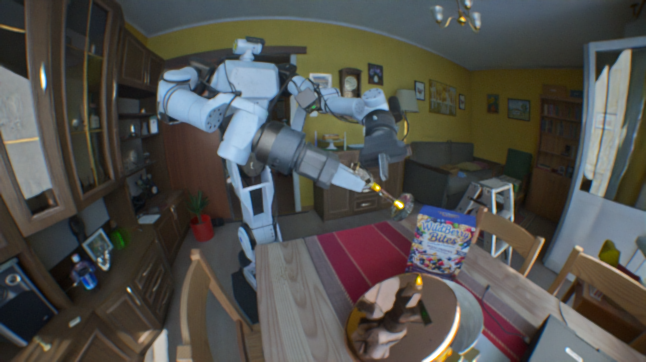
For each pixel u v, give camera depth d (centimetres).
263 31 177.4
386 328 26.3
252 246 85.5
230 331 87.1
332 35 205.5
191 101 32.6
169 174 179.3
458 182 227.8
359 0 144.3
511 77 219.1
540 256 114.4
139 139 147.2
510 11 83.8
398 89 236.4
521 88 206.4
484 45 178.6
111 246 69.7
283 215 244.4
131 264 64.4
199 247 167.1
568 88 120.4
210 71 55.4
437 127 304.5
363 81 237.7
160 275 88.9
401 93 232.6
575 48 71.4
